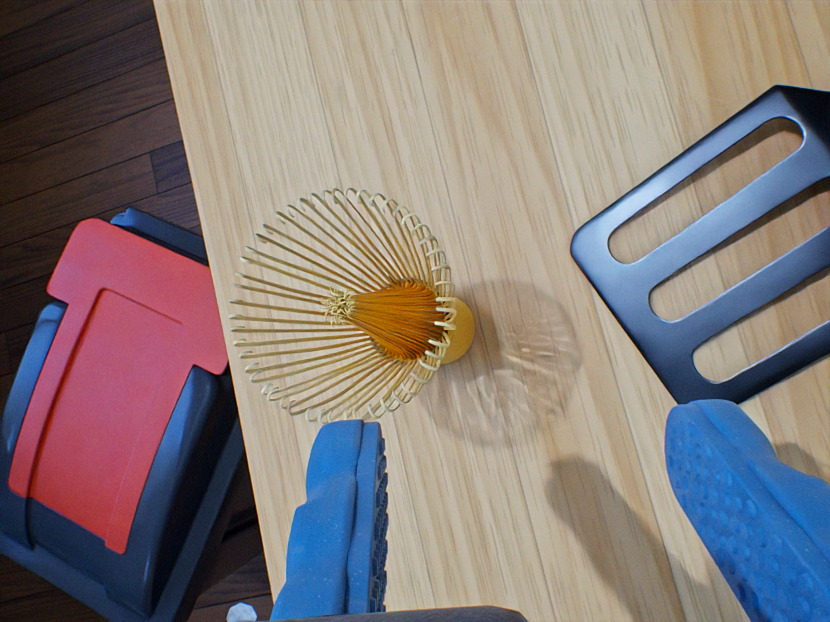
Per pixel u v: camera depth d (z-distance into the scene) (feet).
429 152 0.982
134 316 2.493
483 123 0.963
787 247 0.849
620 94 0.915
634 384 0.884
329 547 0.364
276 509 1.006
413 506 0.951
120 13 4.629
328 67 1.034
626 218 0.886
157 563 2.465
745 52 0.878
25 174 4.748
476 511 0.927
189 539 2.573
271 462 1.014
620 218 0.889
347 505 0.391
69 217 4.628
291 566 0.366
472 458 0.934
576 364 0.905
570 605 0.887
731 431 0.448
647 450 0.874
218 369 2.362
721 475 0.420
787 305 0.844
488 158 0.958
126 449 2.460
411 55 1.000
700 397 0.855
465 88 0.974
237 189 1.062
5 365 4.679
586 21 0.935
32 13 4.821
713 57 0.888
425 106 0.988
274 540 1.004
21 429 2.574
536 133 0.942
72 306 2.538
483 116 0.964
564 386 0.907
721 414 0.465
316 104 1.036
